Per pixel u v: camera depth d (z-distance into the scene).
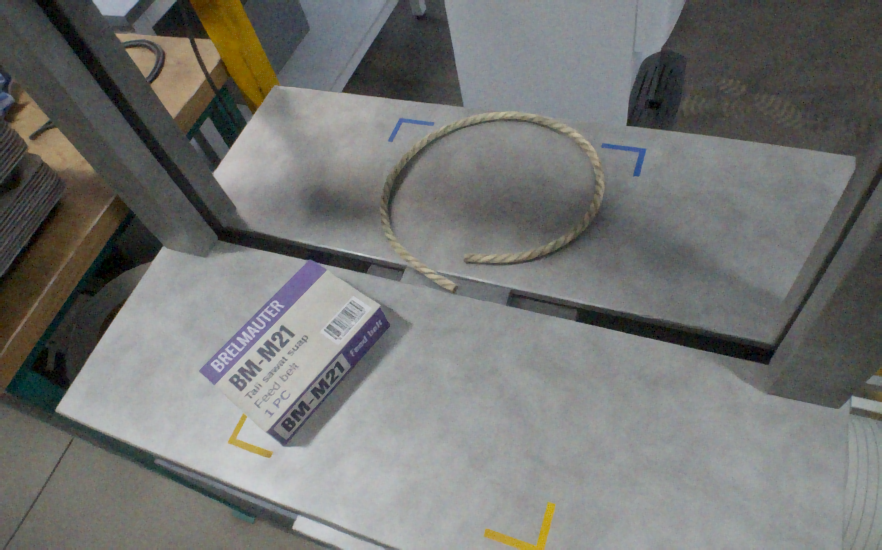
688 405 0.613
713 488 0.567
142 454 1.062
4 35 0.544
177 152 0.751
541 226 0.766
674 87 1.169
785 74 1.901
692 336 1.184
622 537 0.559
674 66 1.190
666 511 0.564
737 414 0.599
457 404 0.657
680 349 0.646
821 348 0.508
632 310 0.681
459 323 0.711
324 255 1.246
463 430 0.640
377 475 0.631
